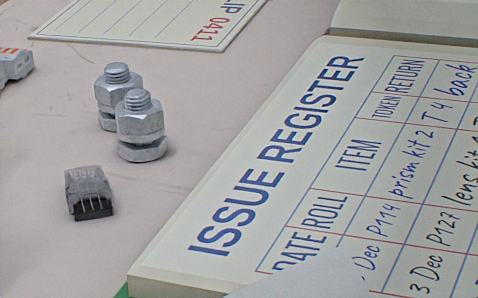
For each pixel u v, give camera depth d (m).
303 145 0.389
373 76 0.433
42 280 0.357
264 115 0.414
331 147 0.386
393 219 0.340
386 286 0.309
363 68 0.441
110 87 0.437
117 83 0.440
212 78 0.482
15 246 0.378
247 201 0.360
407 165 0.368
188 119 0.449
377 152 0.379
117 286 0.349
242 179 0.373
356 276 0.308
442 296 0.302
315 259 0.315
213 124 0.442
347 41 0.470
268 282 0.315
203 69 0.491
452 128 0.387
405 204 0.347
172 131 0.441
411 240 0.328
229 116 0.447
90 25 0.551
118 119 0.415
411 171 0.364
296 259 0.327
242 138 0.400
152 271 0.332
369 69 0.439
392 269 0.316
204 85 0.476
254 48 0.506
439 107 0.403
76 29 0.549
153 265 0.333
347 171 0.369
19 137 0.452
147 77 0.491
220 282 0.322
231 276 0.323
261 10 0.547
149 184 0.405
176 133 0.439
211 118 0.447
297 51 0.497
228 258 0.332
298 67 0.450
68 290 0.351
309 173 0.371
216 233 0.345
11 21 0.574
